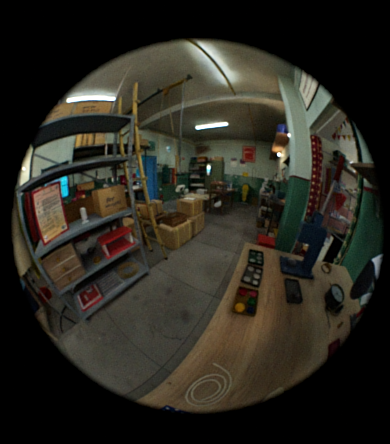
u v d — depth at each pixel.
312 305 0.171
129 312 0.815
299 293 0.215
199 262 1.625
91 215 0.840
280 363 0.065
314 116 0.334
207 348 0.145
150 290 1.126
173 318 0.850
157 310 0.909
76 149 1.038
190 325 0.795
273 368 0.060
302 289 0.240
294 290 0.246
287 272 0.315
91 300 0.670
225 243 2.095
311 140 0.626
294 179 1.032
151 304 0.961
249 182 5.075
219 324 0.199
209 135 4.367
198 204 2.198
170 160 4.578
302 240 0.285
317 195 0.819
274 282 0.297
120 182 2.950
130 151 0.767
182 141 4.807
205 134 4.260
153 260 1.608
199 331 0.740
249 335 0.162
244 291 0.279
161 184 4.554
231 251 1.873
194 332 0.730
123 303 0.891
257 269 0.351
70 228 0.560
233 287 0.300
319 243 0.247
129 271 1.226
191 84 1.044
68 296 0.614
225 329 0.186
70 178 1.475
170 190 5.134
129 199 3.385
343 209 1.248
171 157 4.569
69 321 0.338
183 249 1.904
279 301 0.229
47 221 0.309
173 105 1.850
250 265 0.371
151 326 0.735
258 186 4.920
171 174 4.893
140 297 1.015
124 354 0.385
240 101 1.339
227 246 2.006
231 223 2.965
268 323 0.178
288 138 1.467
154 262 1.570
